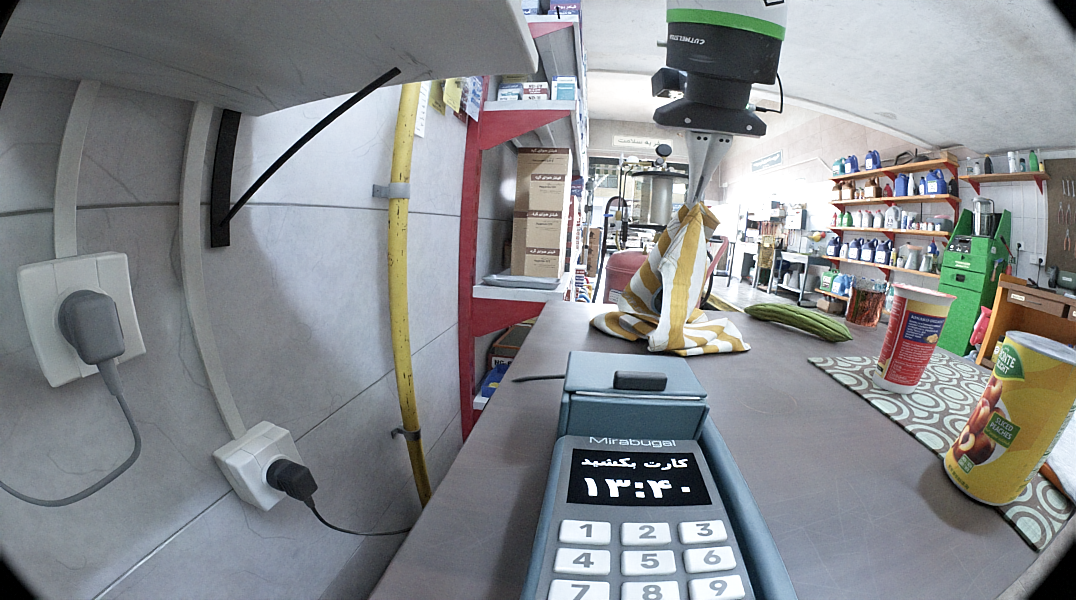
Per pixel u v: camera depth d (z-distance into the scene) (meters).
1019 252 0.827
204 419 0.185
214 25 0.070
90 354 0.071
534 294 0.789
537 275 0.878
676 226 0.374
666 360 0.187
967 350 1.161
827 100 1.616
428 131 0.534
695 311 0.451
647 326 0.384
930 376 0.207
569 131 0.941
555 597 0.056
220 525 0.160
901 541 0.054
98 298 0.078
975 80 0.444
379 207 0.440
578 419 0.147
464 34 0.127
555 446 0.141
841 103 1.579
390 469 0.492
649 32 1.213
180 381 0.170
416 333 0.595
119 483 0.088
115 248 0.117
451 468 0.150
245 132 0.205
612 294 1.326
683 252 0.343
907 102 1.024
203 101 0.148
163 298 0.160
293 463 0.222
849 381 0.230
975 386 0.158
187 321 0.181
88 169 0.084
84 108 0.060
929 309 0.168
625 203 1.512
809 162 3.891
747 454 0.156
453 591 0.074
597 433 0.148
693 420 0.139
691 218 0.343
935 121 1.039
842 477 0.116
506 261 1.182
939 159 1.428
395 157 0.410
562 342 0.358
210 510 0.158
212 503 0.164
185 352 0.178
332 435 0.356
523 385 0.253
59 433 0.057
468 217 0.748
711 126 0.267
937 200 1.681
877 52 0.741
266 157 0.237
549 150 0.904
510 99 0.747
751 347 0.345
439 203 0.632
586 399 0.145
